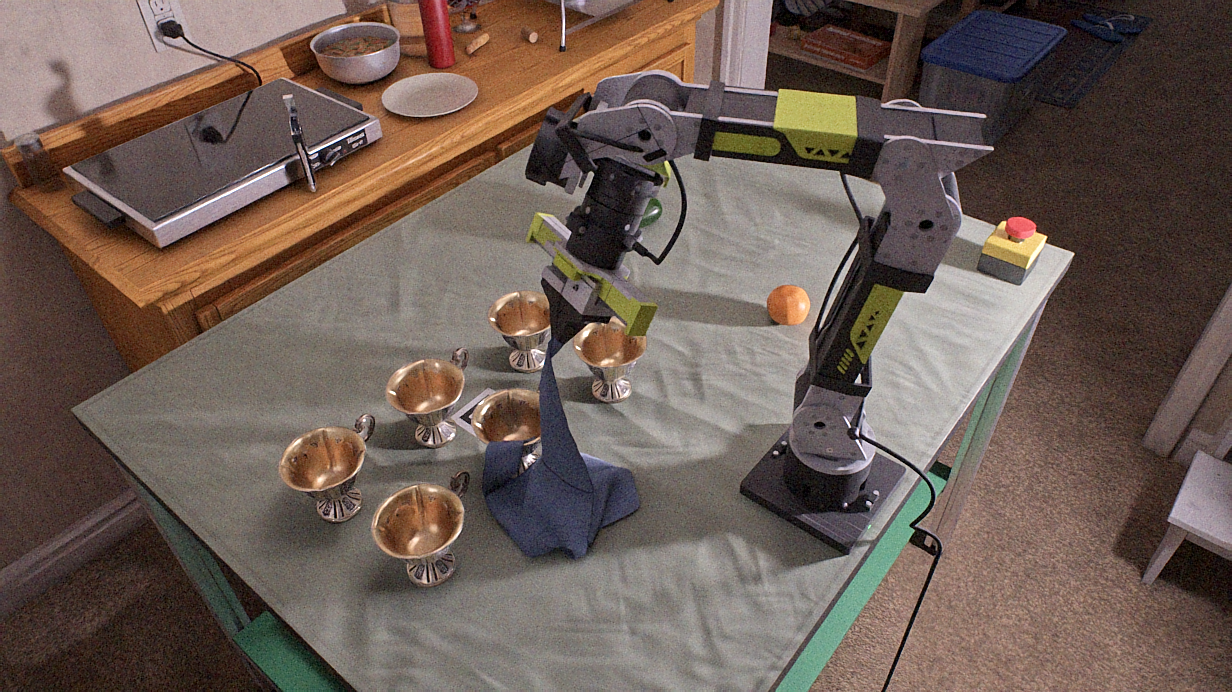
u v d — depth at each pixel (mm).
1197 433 1935
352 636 871
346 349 1200
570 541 920
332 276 1329
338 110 1511
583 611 885
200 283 1310
